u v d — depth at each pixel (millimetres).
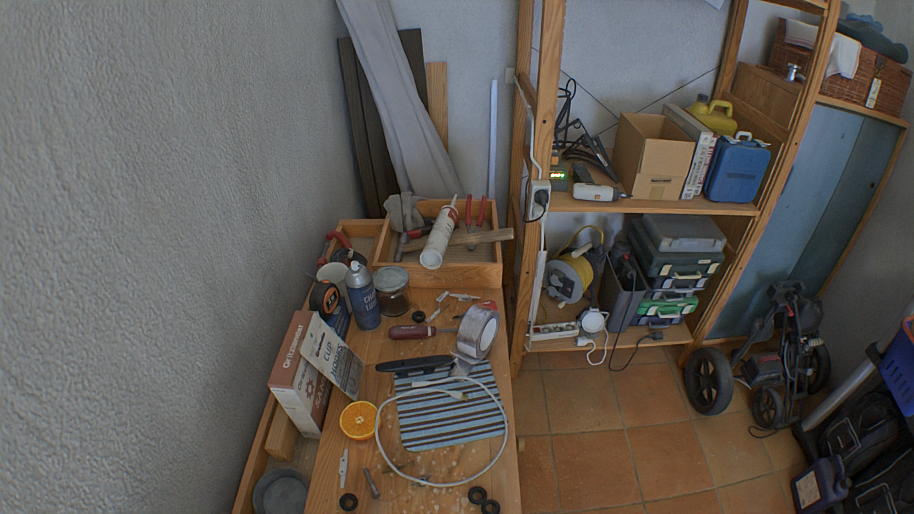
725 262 1470
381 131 1324
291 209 863
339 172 1222
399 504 526
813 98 876
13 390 191
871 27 839
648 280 1503
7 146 196
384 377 718
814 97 874
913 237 1026
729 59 1247
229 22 552
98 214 329
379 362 746
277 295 795
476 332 698
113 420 323
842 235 1375
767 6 1140
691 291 1430
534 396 1603
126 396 352
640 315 1586
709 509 1139
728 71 1276
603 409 1536
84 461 262
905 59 833
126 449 332
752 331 1409
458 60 1348
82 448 265
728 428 1403
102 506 267
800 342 1261
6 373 186
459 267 875
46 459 210
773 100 1116
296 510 537
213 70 529
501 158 1596
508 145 1560
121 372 350
